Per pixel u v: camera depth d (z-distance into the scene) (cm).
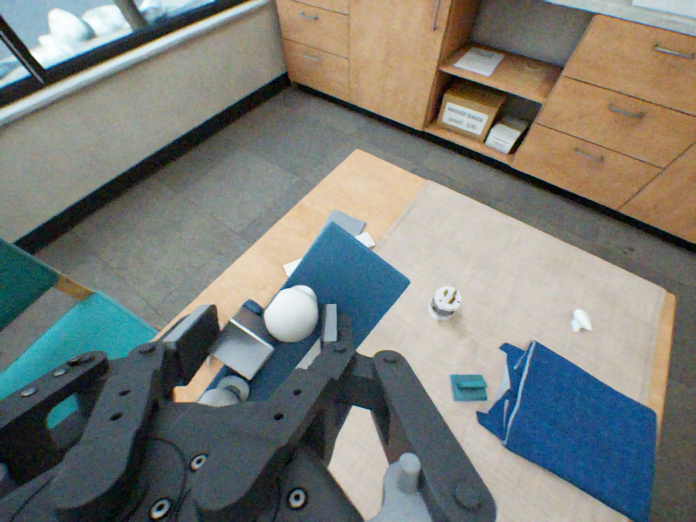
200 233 146.6
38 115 118.4
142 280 132.4
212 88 174.9
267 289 46.8
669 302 45.0
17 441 7.5
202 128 182.3
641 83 104.8
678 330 118.0
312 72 192.6
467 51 154.1
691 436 97.7
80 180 142.5
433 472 6.4
